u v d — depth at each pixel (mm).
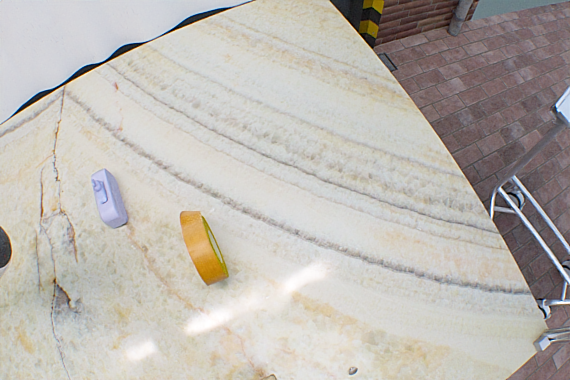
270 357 712
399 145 898
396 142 902
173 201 852
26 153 920
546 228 1668
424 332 721
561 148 1861
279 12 1094
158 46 1053
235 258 797
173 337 728
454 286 758
